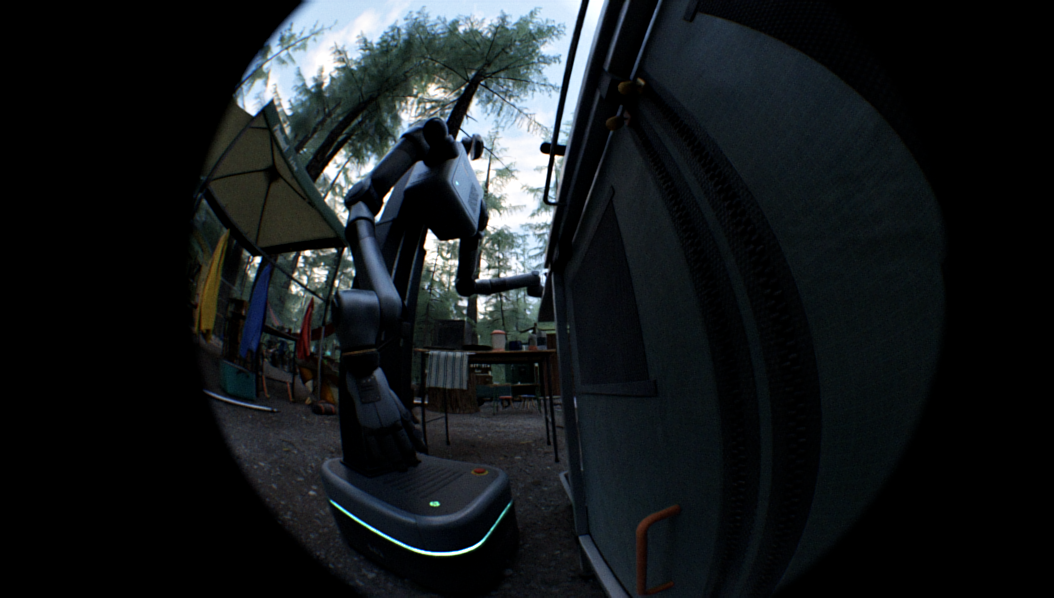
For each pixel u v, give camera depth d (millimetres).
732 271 93
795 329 58
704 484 83
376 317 272
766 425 62
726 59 65
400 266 597
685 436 111
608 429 235
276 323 1630
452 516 225
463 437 1681
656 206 154
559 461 1125
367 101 4184
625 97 172
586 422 326
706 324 109
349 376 219
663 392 141
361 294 260
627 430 188
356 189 381
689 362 119
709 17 58
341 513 124
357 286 474
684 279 127
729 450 77
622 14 112
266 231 1453
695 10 63
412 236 670
